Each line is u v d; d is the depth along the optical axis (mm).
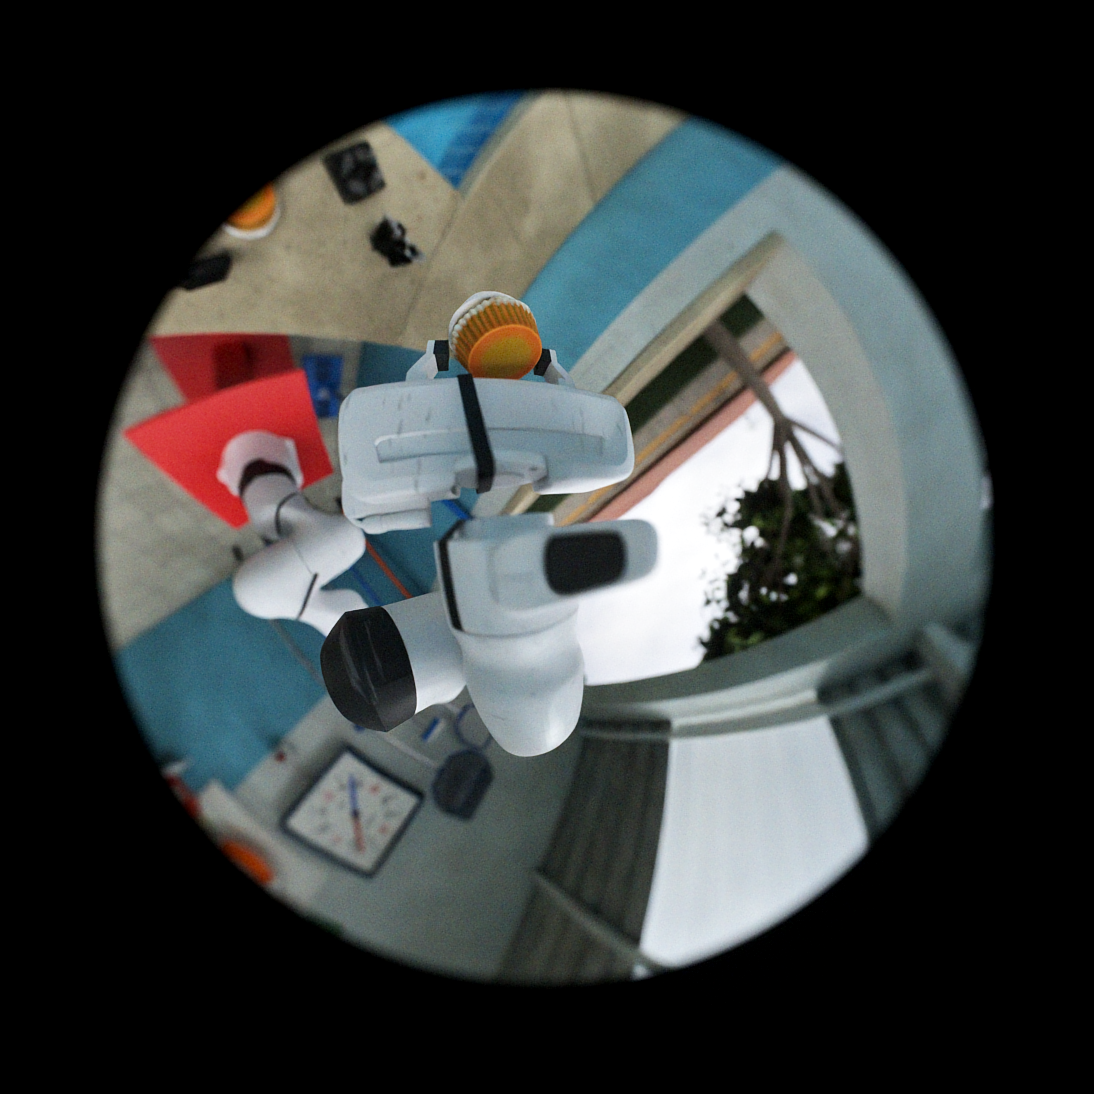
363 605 323
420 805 540
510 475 110
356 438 76
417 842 391
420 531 1001
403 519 99
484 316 78
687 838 354
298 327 97
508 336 89
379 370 587
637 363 339
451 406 93
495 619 83
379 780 530
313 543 217
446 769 745
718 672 832
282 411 199
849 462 260
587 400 121
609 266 230
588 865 445
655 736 1005
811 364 212
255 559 142
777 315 197
